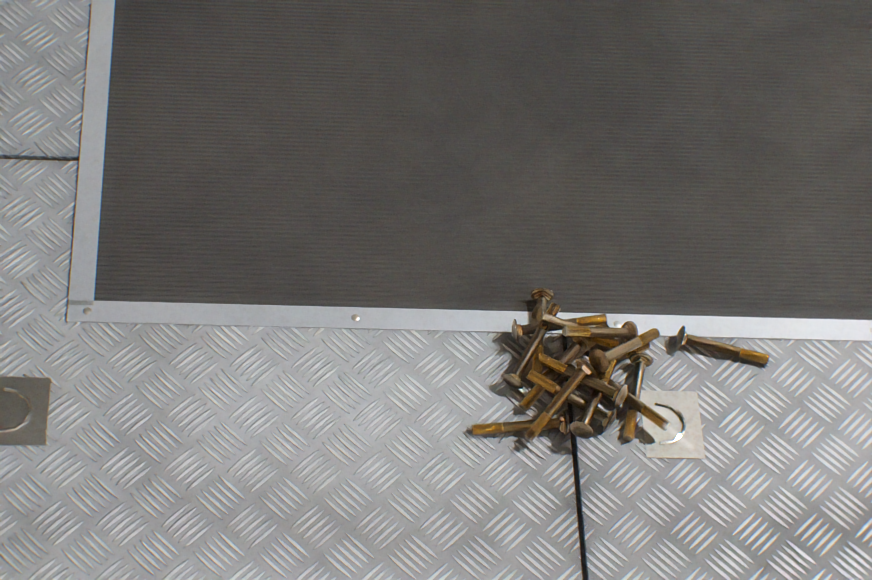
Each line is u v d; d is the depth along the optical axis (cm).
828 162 245.1
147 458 214.7
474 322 227.7
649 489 217.9
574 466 219.4
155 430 216.7
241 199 234.5
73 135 237.8
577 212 237.7
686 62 252.1
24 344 221.3
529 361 223.2
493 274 231.7
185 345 223.0
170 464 214.6
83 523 209.9
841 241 238.6
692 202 240.0
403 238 233.4
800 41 255.7
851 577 214.1
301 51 247.8
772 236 238.2
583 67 250.2
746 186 242.0
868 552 215.9
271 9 251.1
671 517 216.2
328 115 242.6
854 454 222.6
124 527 210.0
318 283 228.9
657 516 216.1
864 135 248.0
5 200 231.7
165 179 235.2
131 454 214.8
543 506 215.6
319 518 212.5
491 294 230.1
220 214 233.1
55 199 232.4
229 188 235.3
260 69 245.6
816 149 246.1
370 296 228.5
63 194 232.9
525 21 253.6
